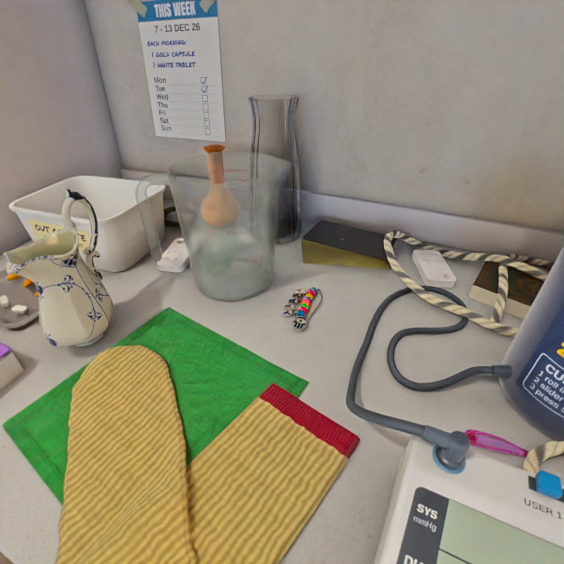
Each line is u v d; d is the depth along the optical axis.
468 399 0.279
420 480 0.175
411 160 0.465
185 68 0.523
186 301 0.401
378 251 0.443
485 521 0.157
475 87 0.388
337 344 0.339
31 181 0.524
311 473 0.228
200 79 0.524
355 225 0.543
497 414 0.266
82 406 0.273
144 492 0.215
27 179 0.517
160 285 0.429
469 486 0.169
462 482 0.171
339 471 0.231
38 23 0.474
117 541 0.182
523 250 0.454
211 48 0.490
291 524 0.202
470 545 0.152
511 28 0.344
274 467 0.233
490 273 0.406
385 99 0.437
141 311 0.386
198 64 0.512
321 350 0.333
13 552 0.191
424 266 0.435
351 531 0.202
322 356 0.327
